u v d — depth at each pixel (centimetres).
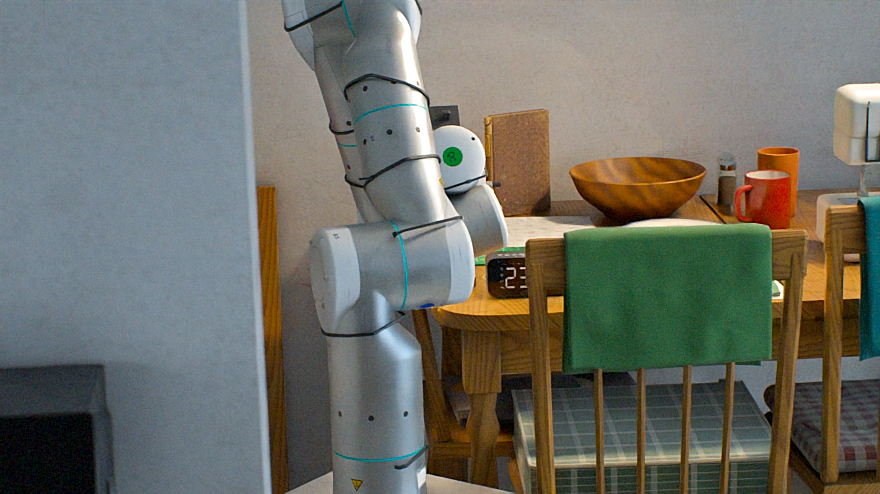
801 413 339.3
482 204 299.1
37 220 110.1
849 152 331.8
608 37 384.8
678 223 357.4
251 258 111.3
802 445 328.9
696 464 306.1
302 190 387.6
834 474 318.6
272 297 387.1
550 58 385.0
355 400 267.5
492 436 318.0
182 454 113.6
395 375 266.8
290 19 280.9
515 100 386.4
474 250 300.1
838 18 386.9
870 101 329.6
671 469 306.1
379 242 264.3
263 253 386.0
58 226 110.2
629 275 287.9
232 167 110.1
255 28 380.0
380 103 272.3
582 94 387.0
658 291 288.6
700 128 390.0
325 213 389.0
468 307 313.5
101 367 110.8
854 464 321.7
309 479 401.0
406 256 264.4
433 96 385.2
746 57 387.5
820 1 386.0
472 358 314.2
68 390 106.8
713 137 390.6
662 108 388.7
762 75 388.5
